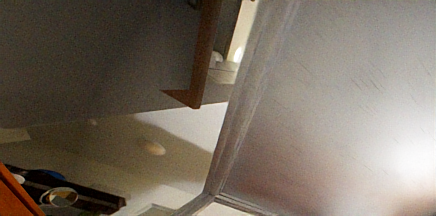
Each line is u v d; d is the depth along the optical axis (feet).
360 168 2.107
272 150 1.869
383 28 1.144
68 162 6.568
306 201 2.596
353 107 1.538
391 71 1.334
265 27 1.060
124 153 6.879
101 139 6.378
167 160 7.204
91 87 0.997
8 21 0.656
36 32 0.723
